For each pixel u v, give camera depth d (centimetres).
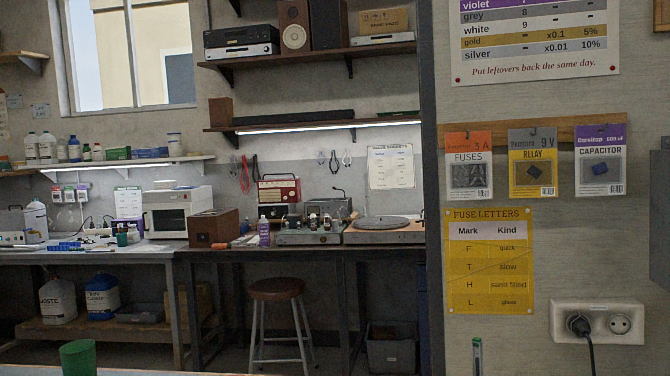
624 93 91.7
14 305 362.2
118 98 734.9
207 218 254.5
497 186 98.0
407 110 290.9
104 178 335.8
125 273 340.7
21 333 318.3
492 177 98.0
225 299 327.9
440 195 100.4
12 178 333.9
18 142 346.1
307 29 274.5
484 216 99.0
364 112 296.1
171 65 708.2
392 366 275.5
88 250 278.1
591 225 95.3
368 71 292.9
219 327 319.6
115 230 308.7
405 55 287.7
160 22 708.5
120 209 335.0
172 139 307.2
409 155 293.4
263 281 274.6
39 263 281.6
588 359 98.2
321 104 300.7
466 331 102.4
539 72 94.0
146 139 326.4
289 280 273.5
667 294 94.0
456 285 101.6
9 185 351.5
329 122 274.6
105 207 338.1
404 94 290.3
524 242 98.0
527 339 100.1
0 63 340.2
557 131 93.5
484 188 94.5
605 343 93.0
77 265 347.7
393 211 299.2
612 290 95.9
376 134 296.1
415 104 289.7
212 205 314.6
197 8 309.5
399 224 240.5
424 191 100.6
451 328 102.9
